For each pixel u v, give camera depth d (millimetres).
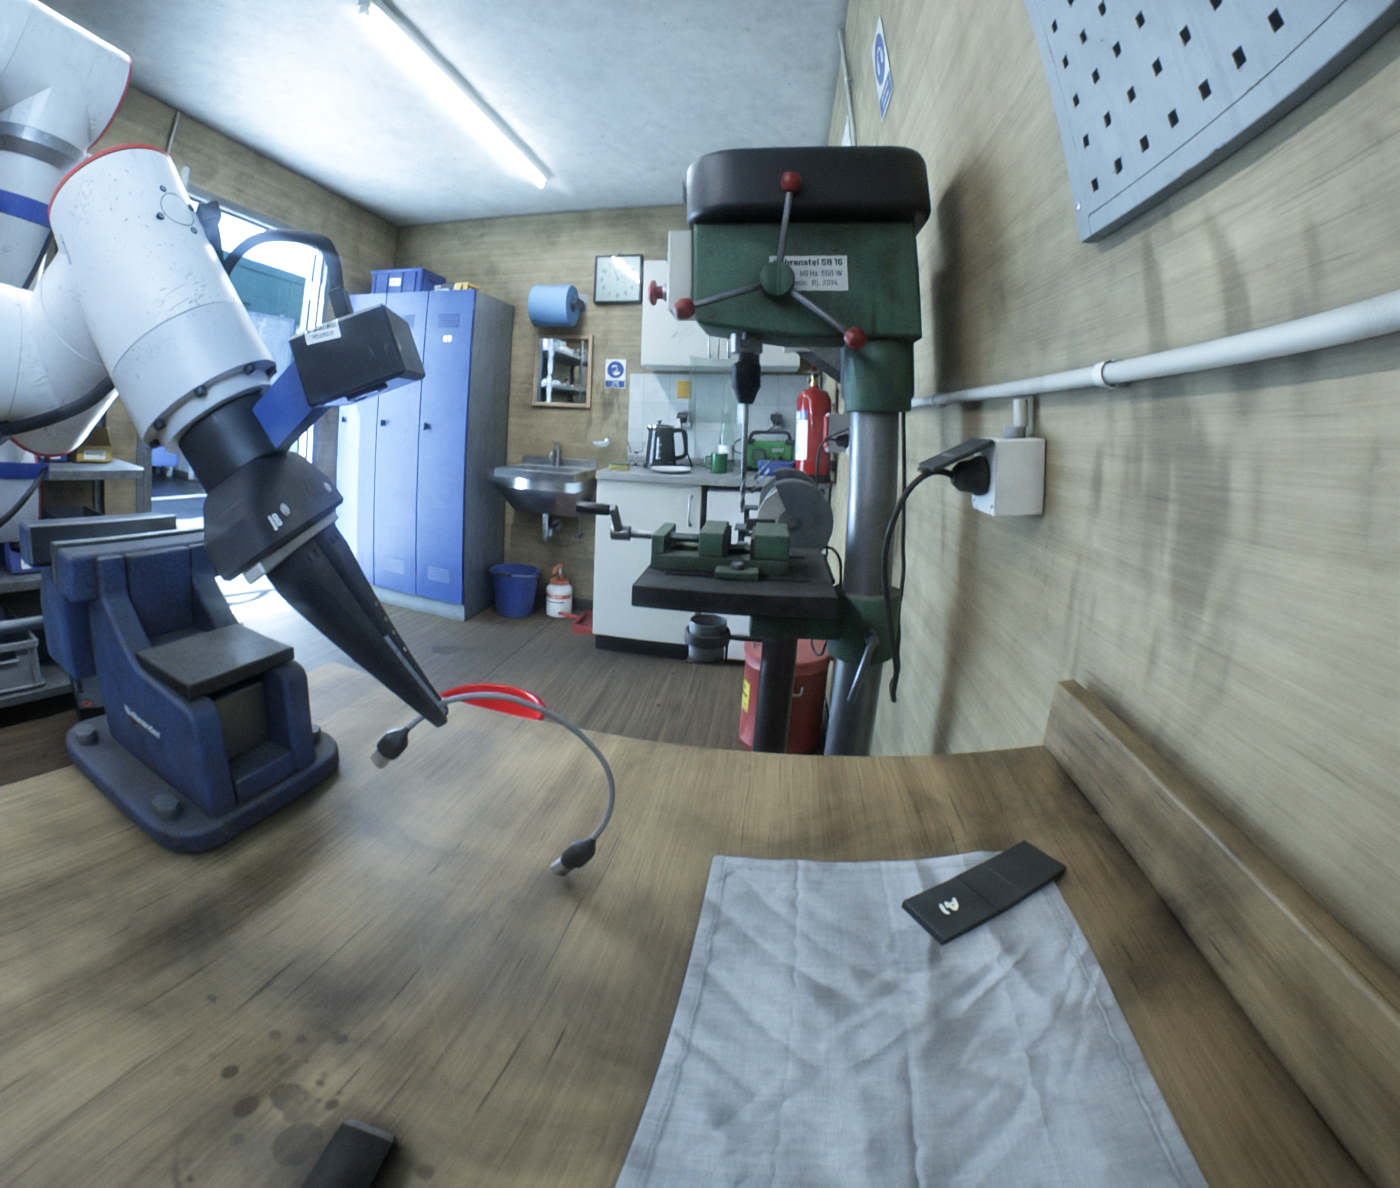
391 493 2966
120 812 189
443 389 2963
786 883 231
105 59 387
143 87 1787
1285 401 167
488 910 209
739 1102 85
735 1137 66
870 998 134
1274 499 168
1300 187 148
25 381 195
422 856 245
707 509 2481
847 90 1580
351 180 2969
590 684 2157
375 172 2873
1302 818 68
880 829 272
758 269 786
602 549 2563
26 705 987
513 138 2514
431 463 2925
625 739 412
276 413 234
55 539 274
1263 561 168
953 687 632
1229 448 213
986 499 495
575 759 377
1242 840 92
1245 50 158
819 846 264
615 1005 148
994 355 616
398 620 2680
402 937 176
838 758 367
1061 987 97
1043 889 172
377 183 3026
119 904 119
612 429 3228
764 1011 138
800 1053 108
